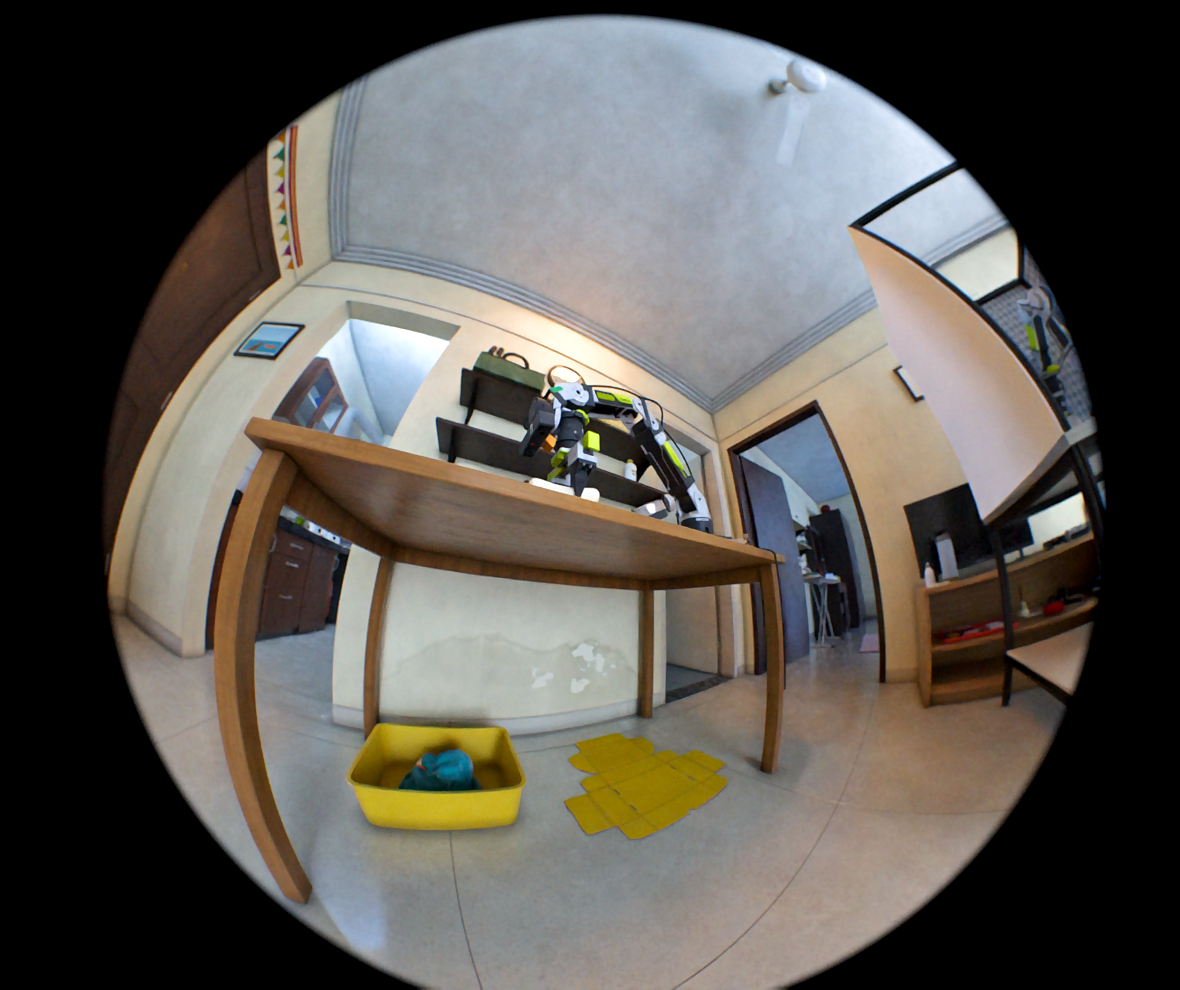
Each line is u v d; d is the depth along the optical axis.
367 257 0.809
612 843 0.293
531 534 0.466
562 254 1.180
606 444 1.351
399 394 2.286
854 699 0.740
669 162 0.557
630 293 1.456
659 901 0.130
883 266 0.293
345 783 0.234
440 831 0.238
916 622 0.710
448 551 0.725
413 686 0.652
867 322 1.014
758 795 0.383
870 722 0.505
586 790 0.487
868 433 1.123
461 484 0.270
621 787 0.504
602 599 1.165
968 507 0.482
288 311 0.517
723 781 0.480
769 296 1.275
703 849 0.247
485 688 0.783
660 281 1.345
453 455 0.952
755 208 0.709
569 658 0.992
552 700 0.895
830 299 1.106
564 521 0.382
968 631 0.339
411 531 0.503
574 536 0.466
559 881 0.180
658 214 0.893
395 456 0.233
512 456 0.985
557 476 0.474
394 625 0.686
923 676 0.489
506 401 1.045
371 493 0.295
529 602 0.980
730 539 0.584
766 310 1.391
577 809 0.405
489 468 1.052
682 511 0.697
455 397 1.045
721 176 0.575
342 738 0.387
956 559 0.523
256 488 0.138
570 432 0.443
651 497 1.321
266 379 0.479
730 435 2.236
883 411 1.017
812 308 1.240
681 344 1.841
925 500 0.716
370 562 0.697
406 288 1.002
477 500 0.312
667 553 0.585
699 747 0.703
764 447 3.080
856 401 1.192
